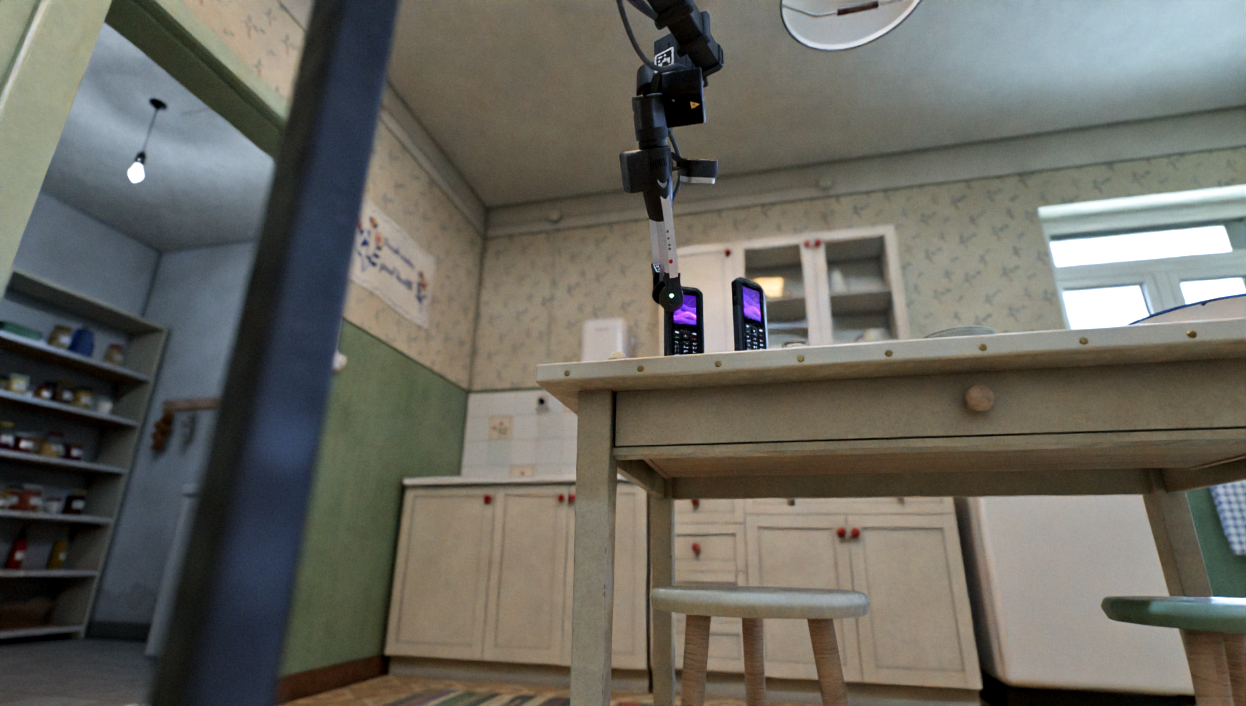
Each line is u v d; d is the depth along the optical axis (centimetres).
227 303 425.4
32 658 291.3
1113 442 73.1
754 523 240.5
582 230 371.6
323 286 29.7
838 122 315.5
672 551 138.0
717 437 84.2
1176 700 197.9
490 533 266.0
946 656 211.8
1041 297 294.0
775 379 83.0
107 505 389.1
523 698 220.4
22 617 360.6
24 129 134.1
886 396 80.4
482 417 347.1
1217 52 269.5
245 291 29.4
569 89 296.6
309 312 28.8
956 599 215.7
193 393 406.8
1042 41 265.4
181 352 421.3
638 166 80.1
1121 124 311.1
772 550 236.5
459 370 345.6
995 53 271.9
